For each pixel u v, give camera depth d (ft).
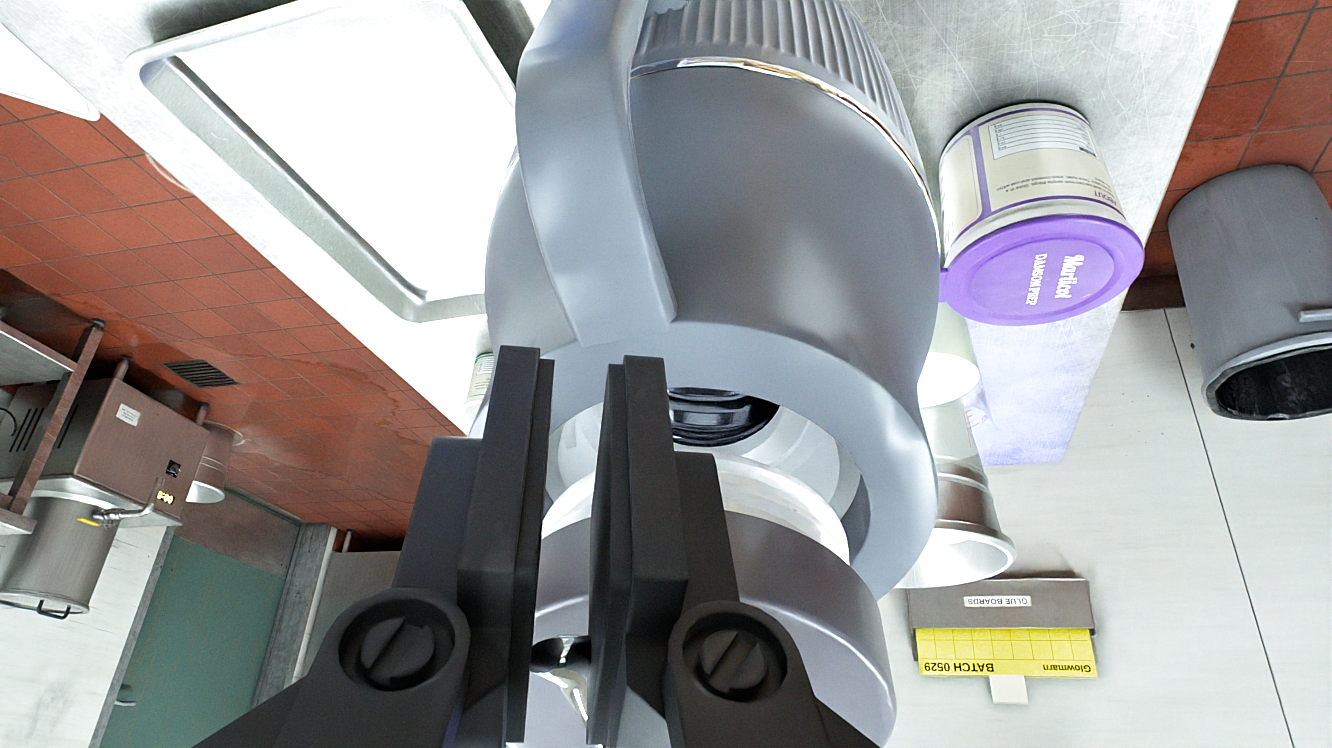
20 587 8.518
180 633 12.237
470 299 2.693
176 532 12.318
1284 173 5.813
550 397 0.322
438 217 2.379
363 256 2.536
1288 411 5.953
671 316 0.482
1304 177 5.828
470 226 2.408
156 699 11.750
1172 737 5.503
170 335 8.994
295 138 2.125
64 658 9.997
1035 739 5.704
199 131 2.004
